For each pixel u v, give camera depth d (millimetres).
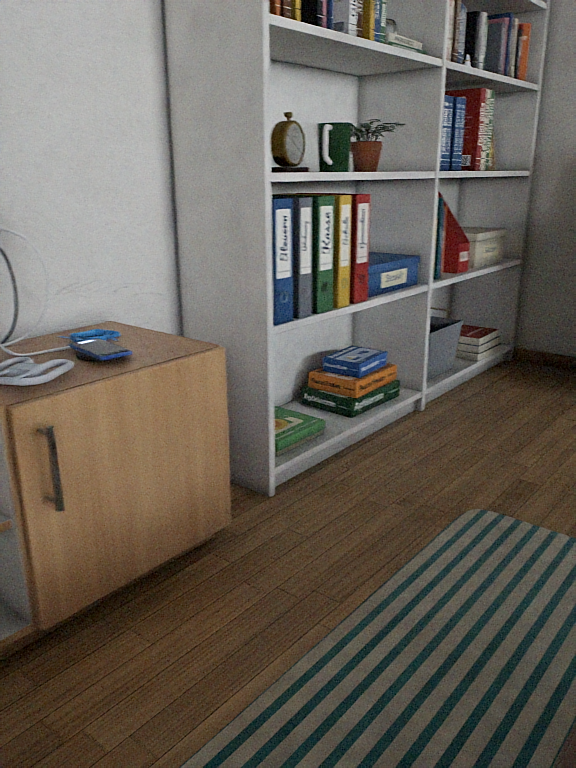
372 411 2216
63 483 1158
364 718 1064
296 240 1705
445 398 2576
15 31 1361
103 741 1032
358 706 1088
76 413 1150
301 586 1414
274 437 1886
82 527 1209
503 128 2831
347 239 1867
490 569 1460
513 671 1162
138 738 1037
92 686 1143
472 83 2473
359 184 2368
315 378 2250
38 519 1132
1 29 1338
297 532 1626
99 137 1559
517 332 3056
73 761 997
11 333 1356
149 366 1284
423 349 2365
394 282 2163
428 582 1415
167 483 1357
